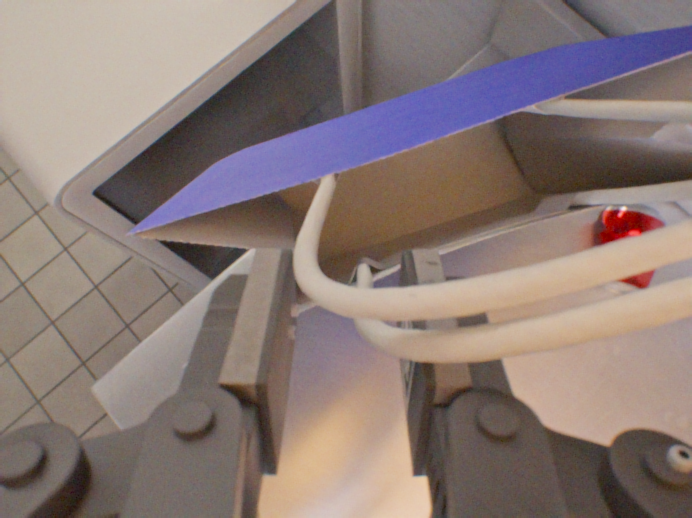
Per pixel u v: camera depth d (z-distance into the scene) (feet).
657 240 0.195
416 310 0.215
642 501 0.181
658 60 0.514
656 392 1.728
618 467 0.192
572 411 1.720
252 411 0.232
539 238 1.865
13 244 4.955
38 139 2.017
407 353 0.238
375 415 1.733
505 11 1.873
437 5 2.295
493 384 0.247
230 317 0.285
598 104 0.440
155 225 0.528
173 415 0.204
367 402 1.744
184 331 1.816
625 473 0.190
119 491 0.200
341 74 2.928
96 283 4.843
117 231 2.468
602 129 0.681
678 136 1.662
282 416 0.288
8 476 0.181
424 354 0.228
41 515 0.180
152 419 0.208
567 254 1.848
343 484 1.684
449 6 2.236
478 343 0.210
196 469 0.190
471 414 0.212
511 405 0.216
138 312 4.767
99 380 1.785
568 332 0.196
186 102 2.124
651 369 1.746
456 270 1.844
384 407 1.738
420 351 0.230
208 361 0.257
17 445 0.192
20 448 0.191
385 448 1.707
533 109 0.550
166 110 2.074
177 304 4.776
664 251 0.194
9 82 2.081
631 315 0.190
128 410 1.757
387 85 3.243
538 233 1.869
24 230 4.987
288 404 1.748
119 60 2.093
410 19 2.536
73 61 2.097
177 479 0.186
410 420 0.280
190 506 0.178
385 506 1.665
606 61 0.619
